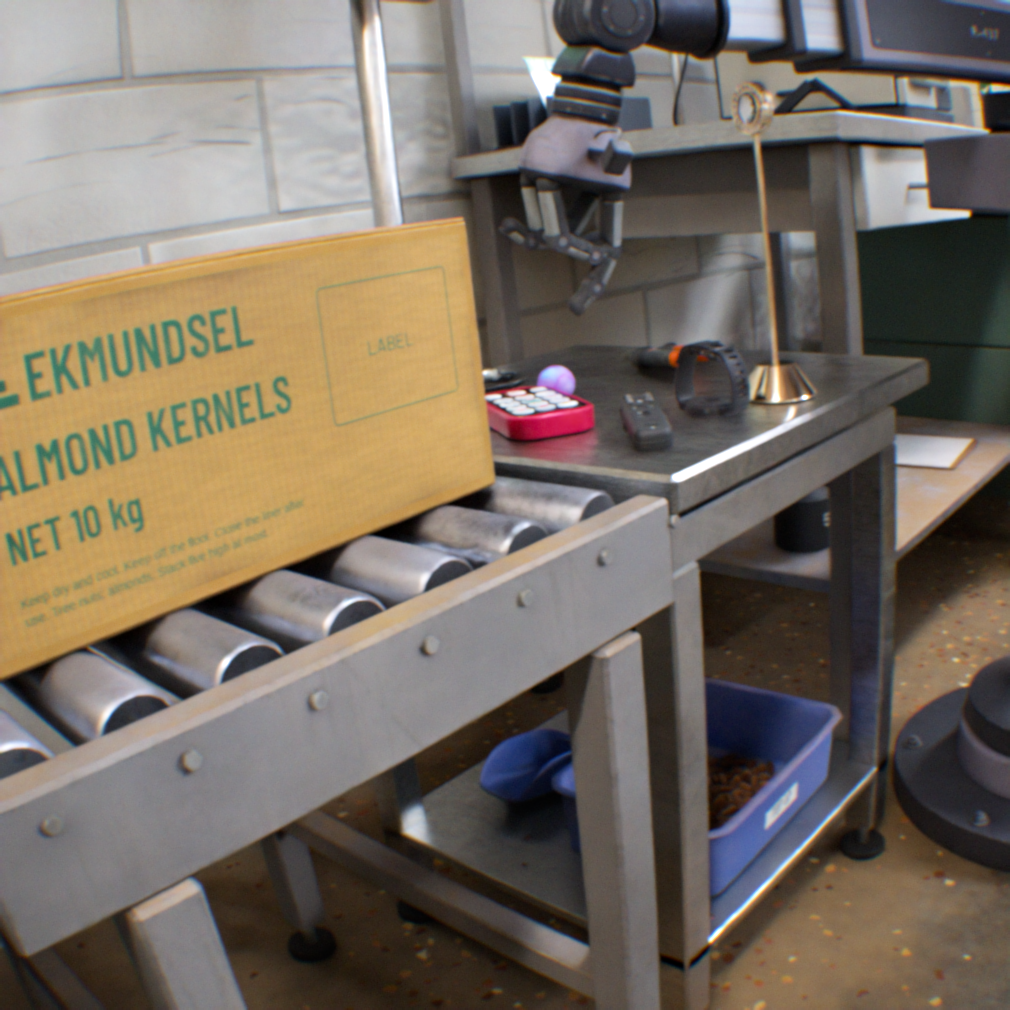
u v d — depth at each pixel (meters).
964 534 2.248
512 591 0.591
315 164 1.402
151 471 0.539
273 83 1.329
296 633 0.563
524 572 0.597
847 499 1.273
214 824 0.458
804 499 1.418
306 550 0.625
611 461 0.776
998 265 1.952
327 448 0.628
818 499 1.414
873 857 1.197
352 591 0.570
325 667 0.499
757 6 0.835
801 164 1.245
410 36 1.491
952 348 2.084
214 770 0.456
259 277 0.576
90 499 0.513
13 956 0.851
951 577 2.022
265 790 0.479
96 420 0.511
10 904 0.380
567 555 0.623
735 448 0.776
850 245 1.191
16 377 0.473
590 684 0.668
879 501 1.070
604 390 1.052
